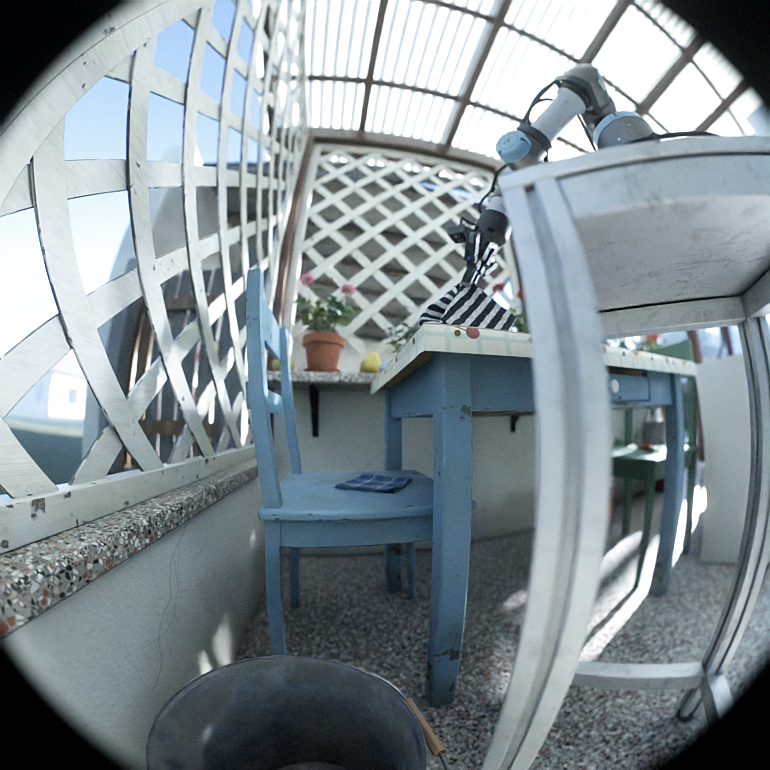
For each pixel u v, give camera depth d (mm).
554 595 117
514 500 1271
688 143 74
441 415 418
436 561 400
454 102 1313
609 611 506
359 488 586
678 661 224
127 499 275
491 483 1260
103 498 227
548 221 140
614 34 506
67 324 183
